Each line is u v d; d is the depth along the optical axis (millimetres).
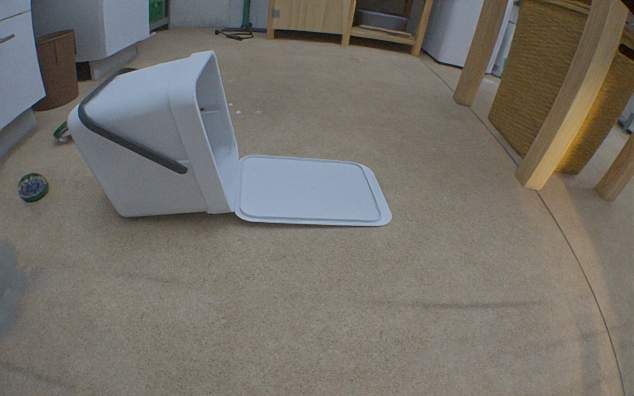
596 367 345
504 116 904
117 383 311
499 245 556
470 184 695
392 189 650
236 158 628
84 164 628
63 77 789
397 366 373
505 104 886
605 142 1142
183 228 522
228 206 492
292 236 533
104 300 401
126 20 975
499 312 442
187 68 391
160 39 1537
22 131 696
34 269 414
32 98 635
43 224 487
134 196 469
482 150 830
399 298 457
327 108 908
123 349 350
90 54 927
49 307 371
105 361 331
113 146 395
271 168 638
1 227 463
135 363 339
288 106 896
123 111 359
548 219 631
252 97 927
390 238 548
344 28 1481
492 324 425
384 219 577
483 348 393
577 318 428
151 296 419
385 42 1805
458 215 610
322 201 587
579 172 809
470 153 806
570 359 366
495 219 612
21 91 582
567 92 531
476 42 904
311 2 1371
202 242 505
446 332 415
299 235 536
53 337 337
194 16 1763
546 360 370
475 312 442
